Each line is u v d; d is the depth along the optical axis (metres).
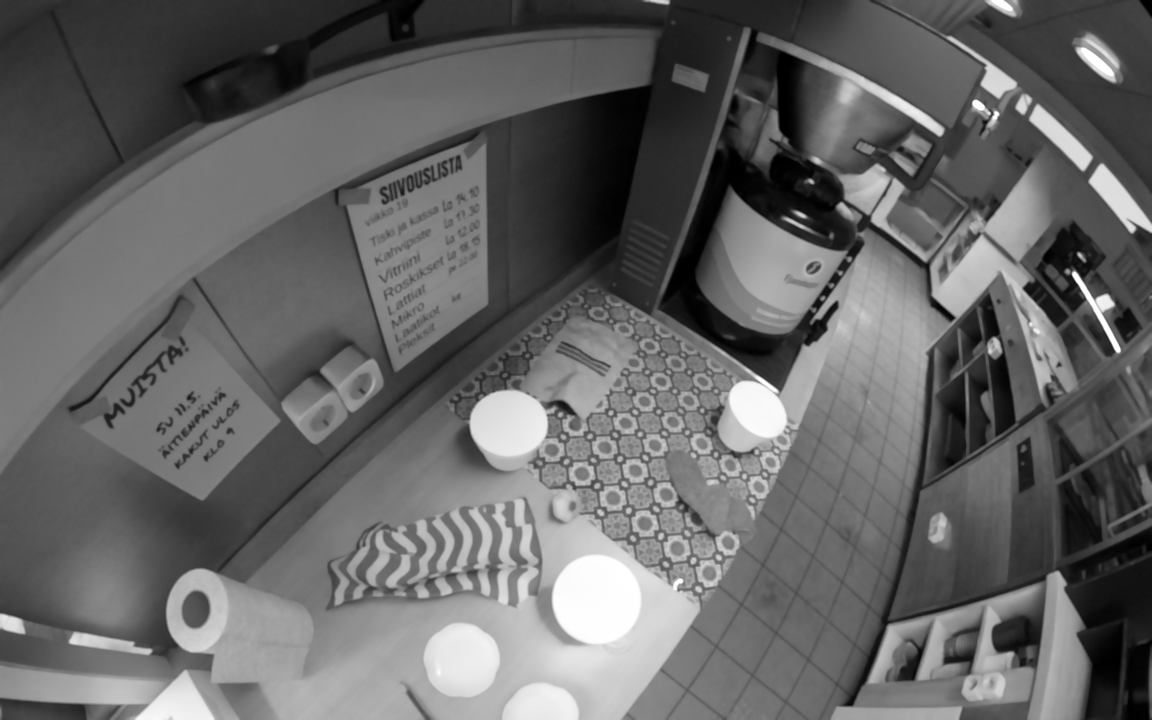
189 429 0.372
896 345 2.093
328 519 0.645
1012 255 1.456
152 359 0.292
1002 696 0.514
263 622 0.430
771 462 0.690
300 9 0.178
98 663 0.365
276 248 0.335
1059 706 0.345
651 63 0.435
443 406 0.739
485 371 0.773
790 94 0.370
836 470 1.661
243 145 0.204
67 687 0.304
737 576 1.458
